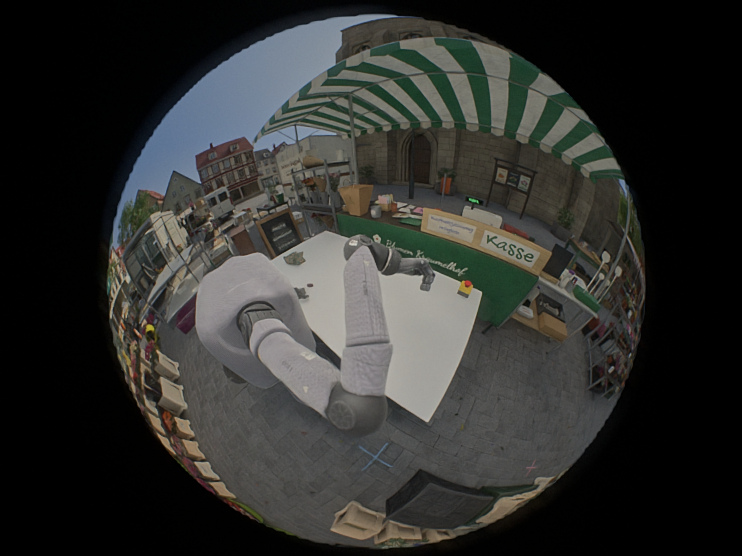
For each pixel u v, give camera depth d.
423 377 0.490
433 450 0.653
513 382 0.904
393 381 0.489
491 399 0.857
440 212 0.949
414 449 0.682
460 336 0.598
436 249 1.132
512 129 0.792
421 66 0.333
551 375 0.785
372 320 0.207
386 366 0.190
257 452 0.520
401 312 0.718
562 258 0.628
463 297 0.761
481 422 0.736
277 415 0.838
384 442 0.743
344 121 1.608
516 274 0.801
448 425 0.786
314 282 0.906
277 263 1.099
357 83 0.644
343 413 0.141
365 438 0.771
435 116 1.213
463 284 0.761
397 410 0.927
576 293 0.589
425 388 0.459
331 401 0.157
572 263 1.559
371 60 0.275
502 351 1.157
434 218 1.004
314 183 2.147
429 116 1.251
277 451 0.590
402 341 0.608
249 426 0.690
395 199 5.382
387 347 0.192
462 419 0.797
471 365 1.122
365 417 0.140
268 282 0.384
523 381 0.875
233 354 0.292
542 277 0.801
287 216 1.903
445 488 0.283
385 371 0.186
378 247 0.291
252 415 0.779
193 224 7.163
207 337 0.228
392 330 0.650
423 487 0.328
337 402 0.150
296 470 0.494
